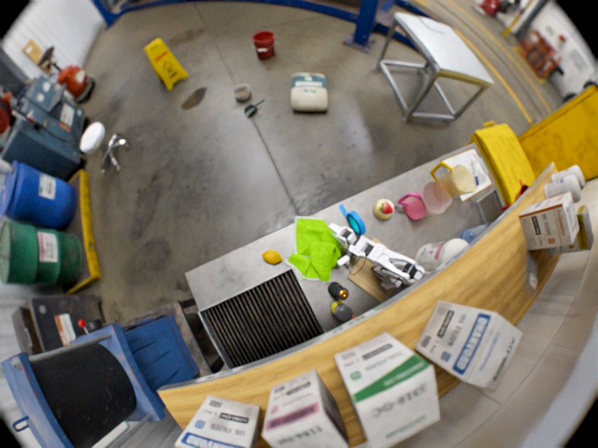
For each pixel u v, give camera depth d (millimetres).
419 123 1842
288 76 1939
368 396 186
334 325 712
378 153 1779
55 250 1155
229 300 695
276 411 237
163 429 527
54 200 1272
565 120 436
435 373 313
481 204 764
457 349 224
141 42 2239
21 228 807
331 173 1749
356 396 195
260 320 713
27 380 114
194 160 1788
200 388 316
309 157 1774
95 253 1627
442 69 1077
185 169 1776
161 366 563
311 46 2034
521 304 325
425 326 331
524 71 2265
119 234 1688
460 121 1864
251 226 1685
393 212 774
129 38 2321
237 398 314
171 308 804
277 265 748
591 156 328
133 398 389
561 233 229
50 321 870
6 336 514
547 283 339
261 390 317
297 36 2076
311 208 1703
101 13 2050
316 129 1820
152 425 558
